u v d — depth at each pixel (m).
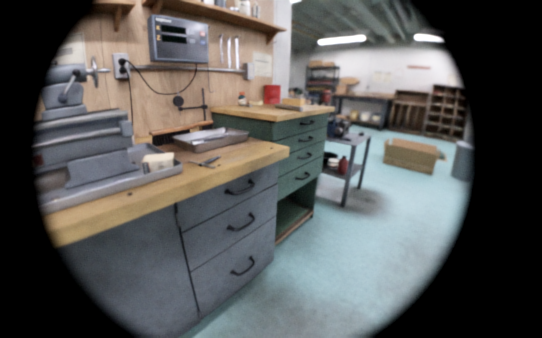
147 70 0.911
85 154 0.465
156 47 0.750
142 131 0.968
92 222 0.356
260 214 0.832
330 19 3.661
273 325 0.806
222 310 0.876
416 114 4.347
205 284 0.692
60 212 0.351
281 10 1.464
